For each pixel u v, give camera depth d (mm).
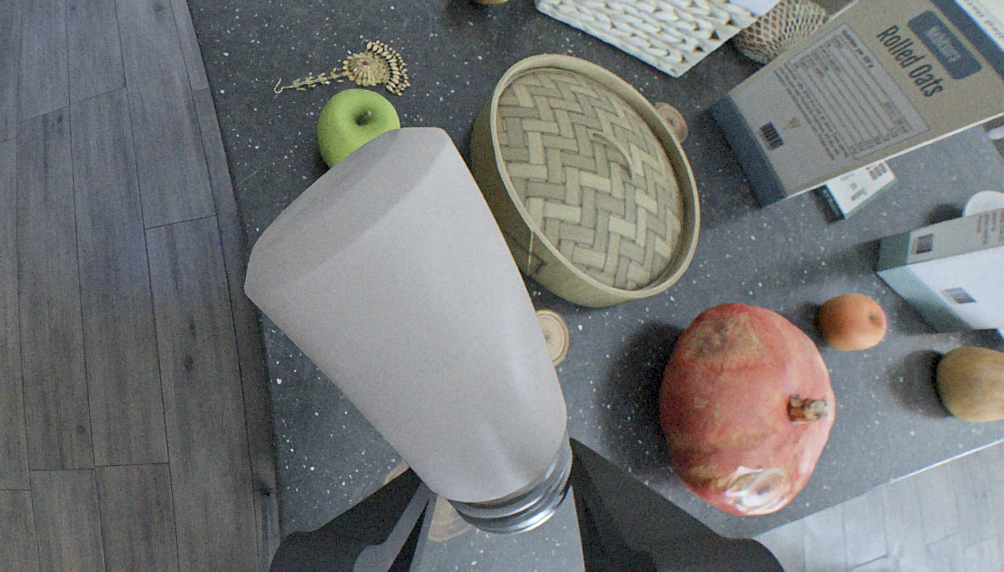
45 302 1465
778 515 136
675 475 198
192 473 1216
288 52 391
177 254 1349
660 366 222
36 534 1329
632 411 228
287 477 328
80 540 1281
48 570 1294
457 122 325
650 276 213
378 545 78
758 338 132
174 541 1193
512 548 251
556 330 259
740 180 193
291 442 332
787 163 143
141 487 1254
